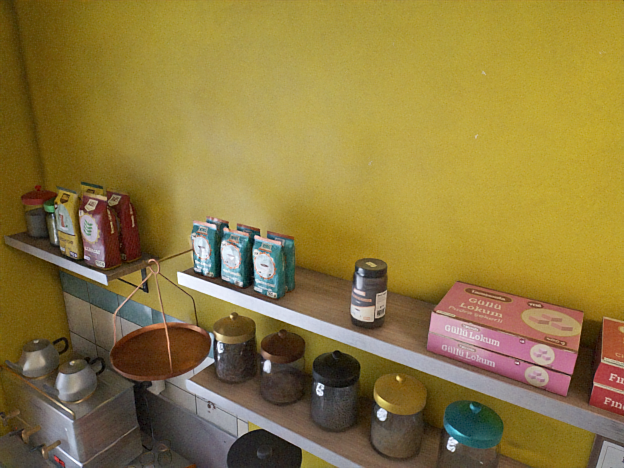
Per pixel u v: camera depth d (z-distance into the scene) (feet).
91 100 5.107
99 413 5.292
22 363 5.644
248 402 4.011
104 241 4.680
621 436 2.330
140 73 4.571
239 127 4.076
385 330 3.121
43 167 6.027
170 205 4.862
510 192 3.002
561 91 2.700
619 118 2.586
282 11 3.542
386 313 3.344
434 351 2.872
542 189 2.895
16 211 5.904
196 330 5.105
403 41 3.112
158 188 4.893
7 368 5.735
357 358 4.057
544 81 2.733
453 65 2.982
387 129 3.340
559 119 2.743
